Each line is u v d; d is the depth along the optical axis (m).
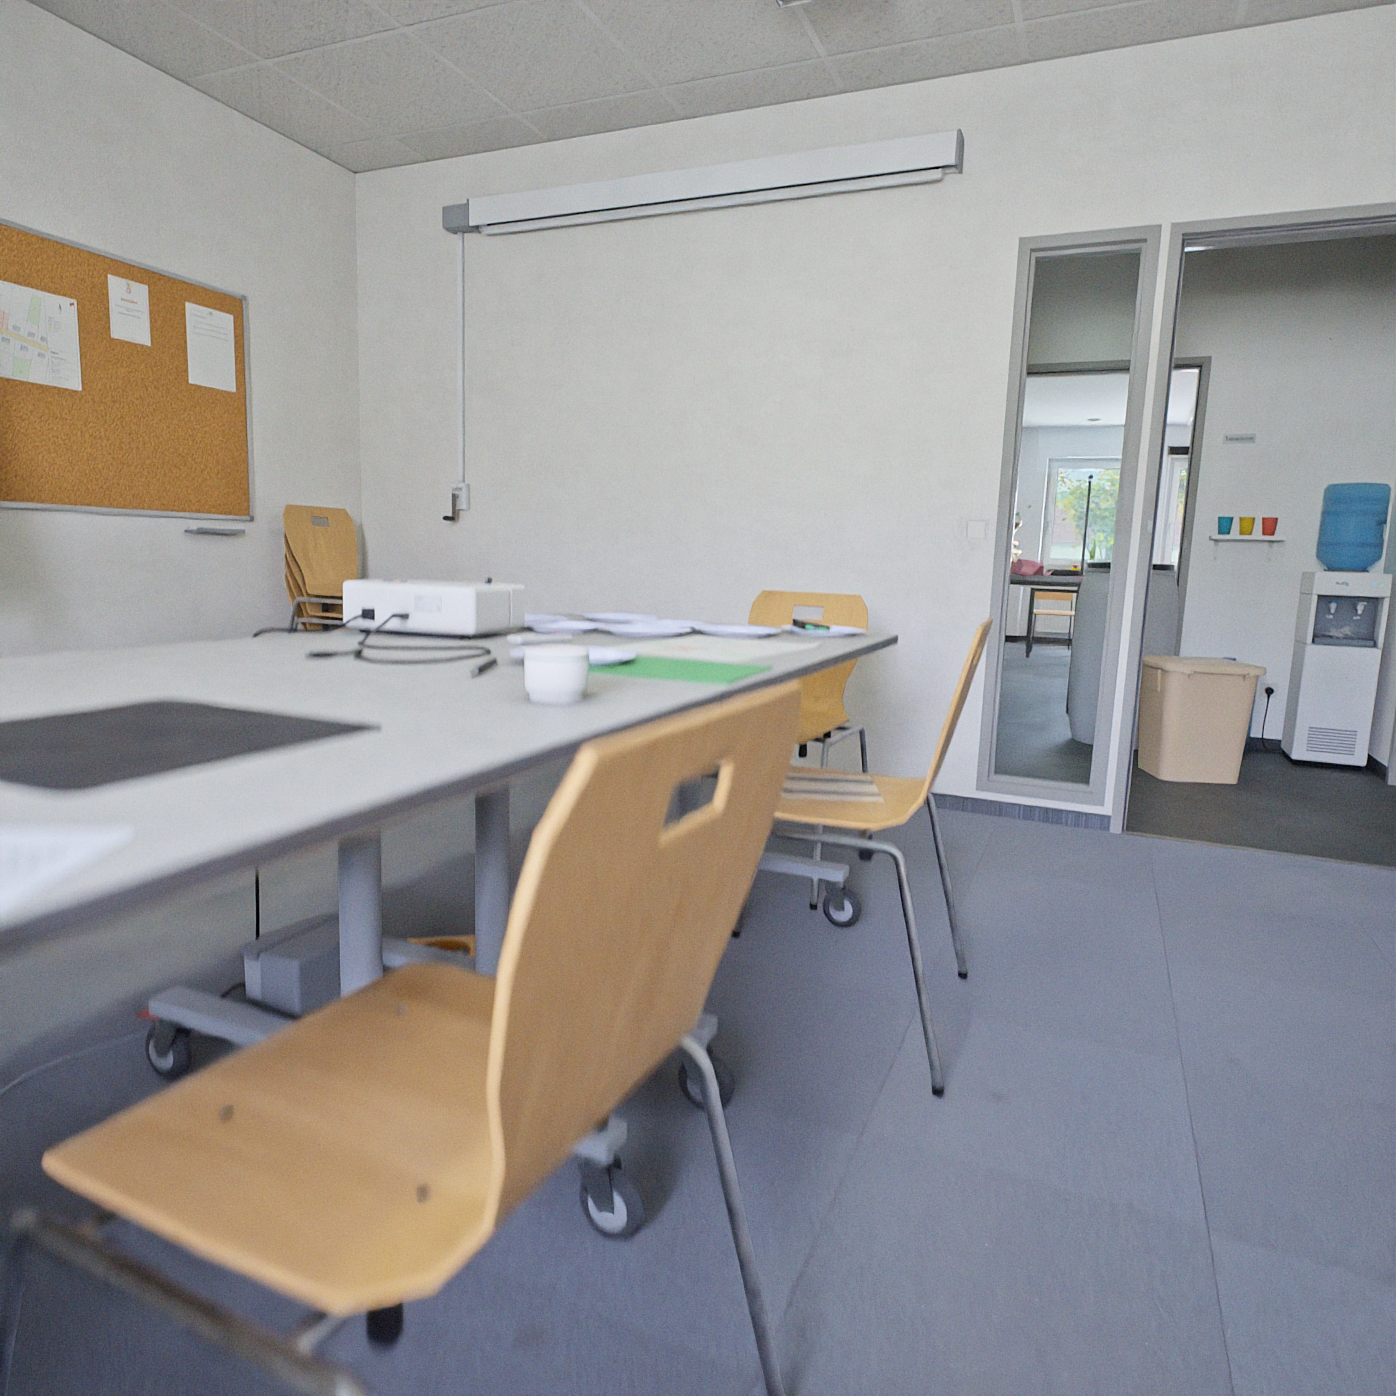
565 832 0.488
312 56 3.233
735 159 3.543
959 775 3.486
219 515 3.728
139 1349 1.061
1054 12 2.824
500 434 4.103
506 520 4.144
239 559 3.858
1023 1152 1.474
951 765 3.493
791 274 3.511
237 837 0.575
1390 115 2.753
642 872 0.604
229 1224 0.639
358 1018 0.922
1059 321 5.081
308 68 3.316
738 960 2.138
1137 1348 1.110
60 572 3.202
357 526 4.446
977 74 3.178
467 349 4.118
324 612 3.934
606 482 3.925
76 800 0.642
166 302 3.448
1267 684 4.888
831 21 2.913
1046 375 5.202
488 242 4.012
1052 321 5.094
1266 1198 1.386
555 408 3.979
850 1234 1.281
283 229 3.913
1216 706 4.054
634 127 3.682
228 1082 0.806
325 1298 0.582
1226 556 4.900
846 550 3.554
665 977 0.721
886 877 2.735
